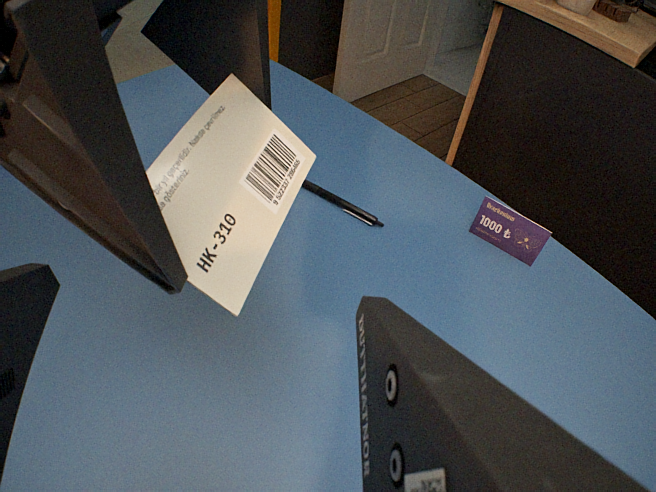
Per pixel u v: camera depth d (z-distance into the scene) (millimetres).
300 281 407
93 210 108
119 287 373
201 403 312
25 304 87
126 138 86
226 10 143
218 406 312
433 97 2408
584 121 549
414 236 469
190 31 152
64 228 412
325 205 485
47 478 243
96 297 361
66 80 63
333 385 339
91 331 337
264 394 325
